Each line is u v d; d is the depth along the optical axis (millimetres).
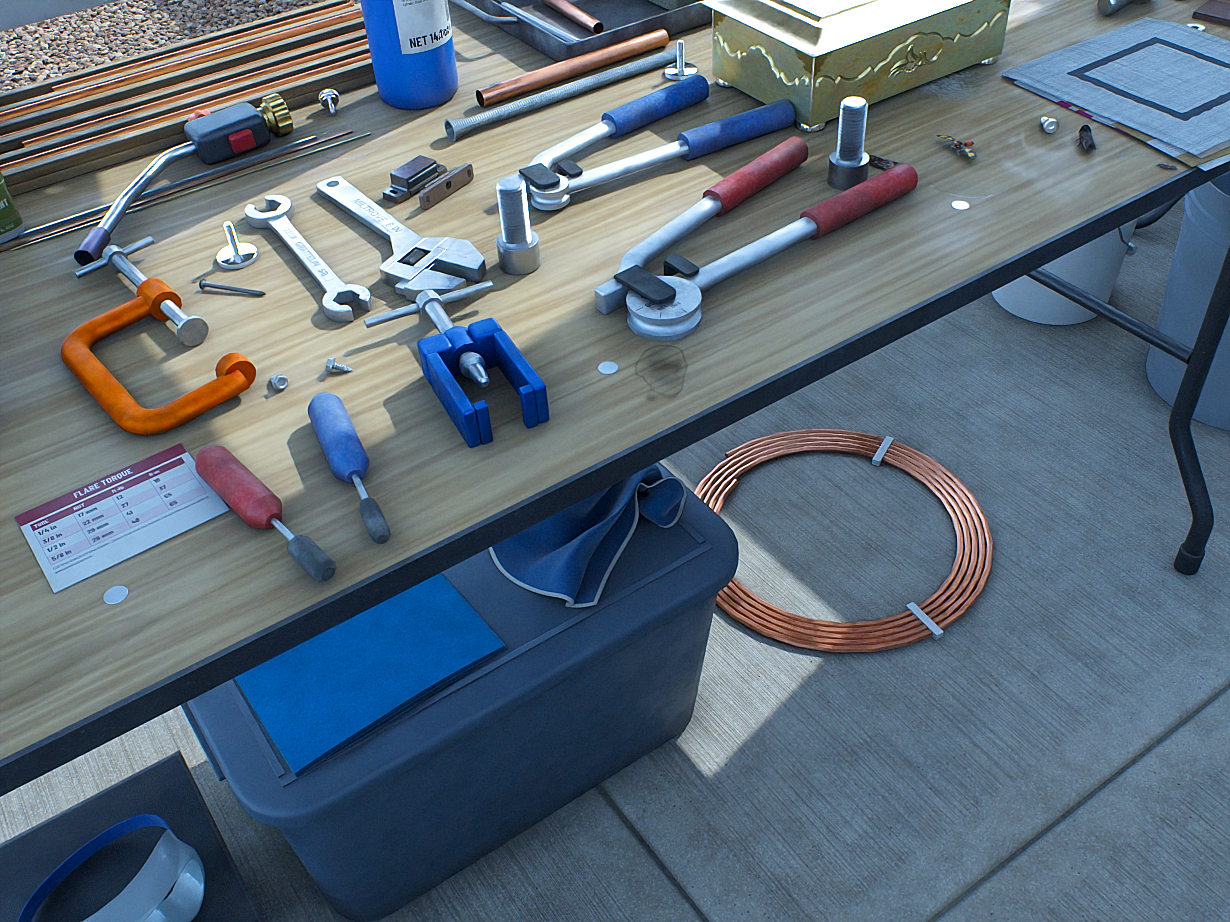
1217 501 1661
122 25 3194
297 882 1300
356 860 1148
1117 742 1380
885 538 1641
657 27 1111
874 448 1766
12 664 593
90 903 1182
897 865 1280
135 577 634
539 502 666
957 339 1969
